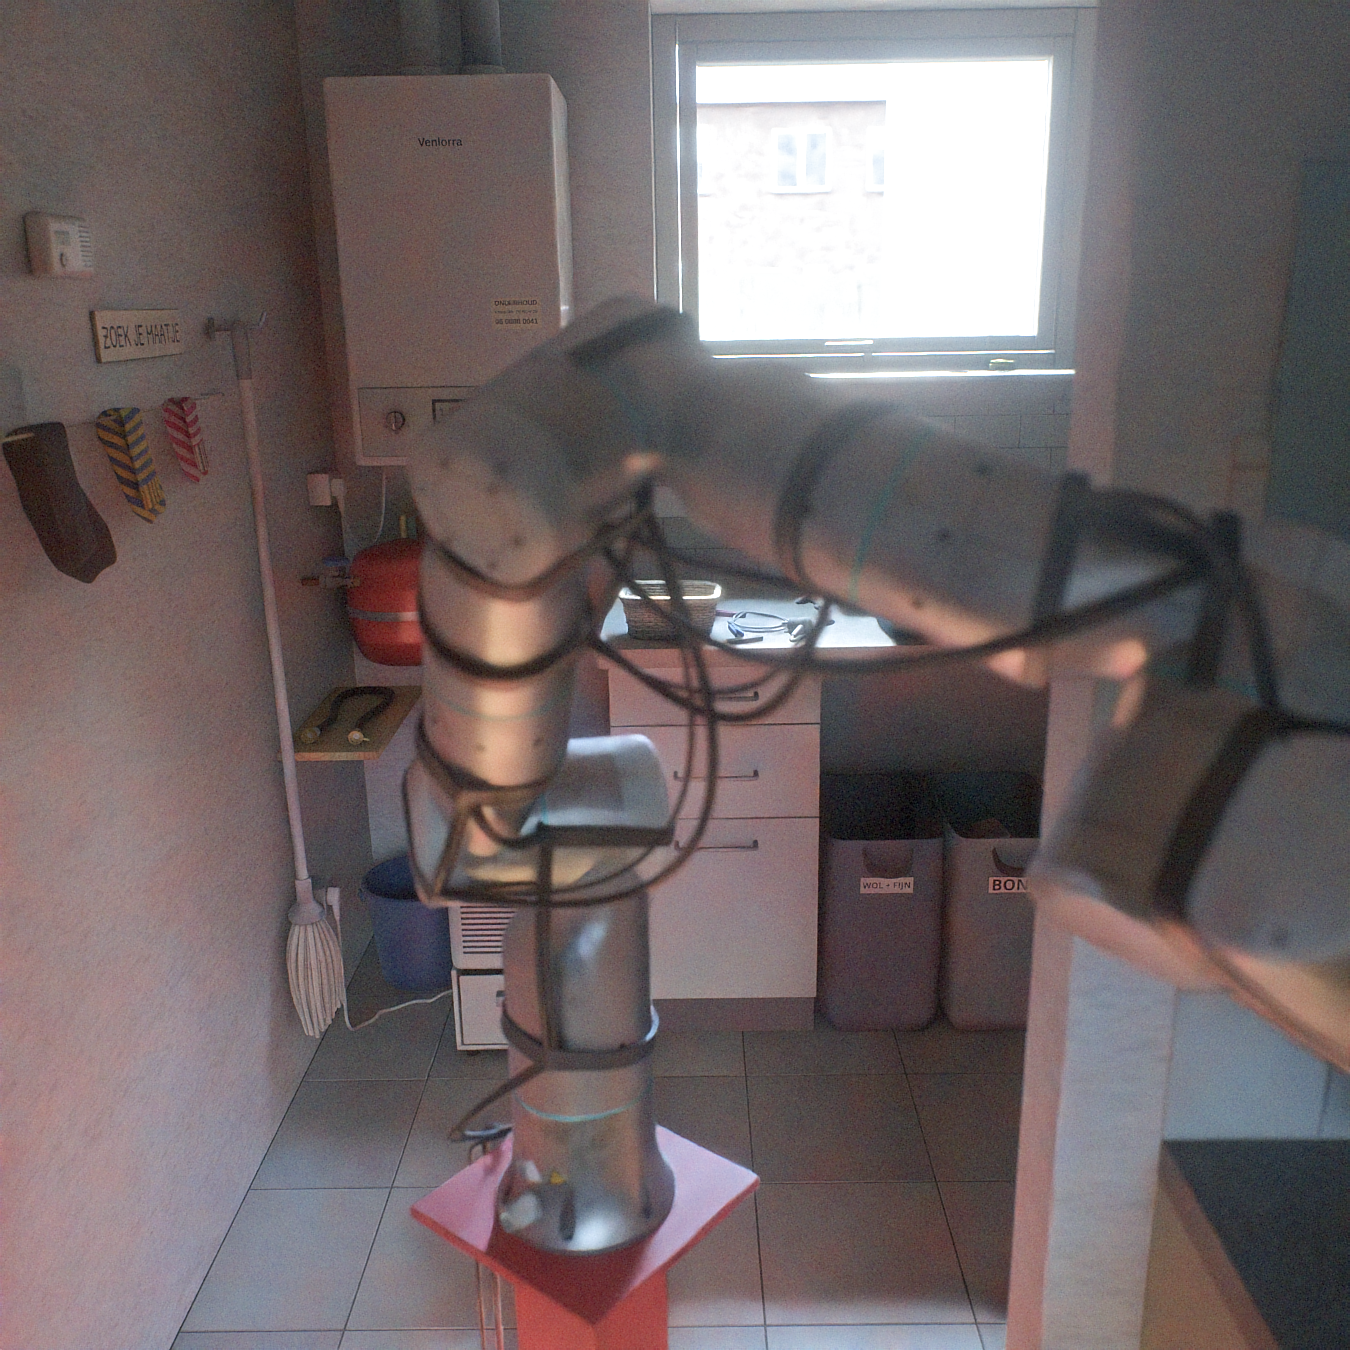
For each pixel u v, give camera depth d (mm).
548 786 920
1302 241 786
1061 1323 1037
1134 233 799
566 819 969
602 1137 1049
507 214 2465
